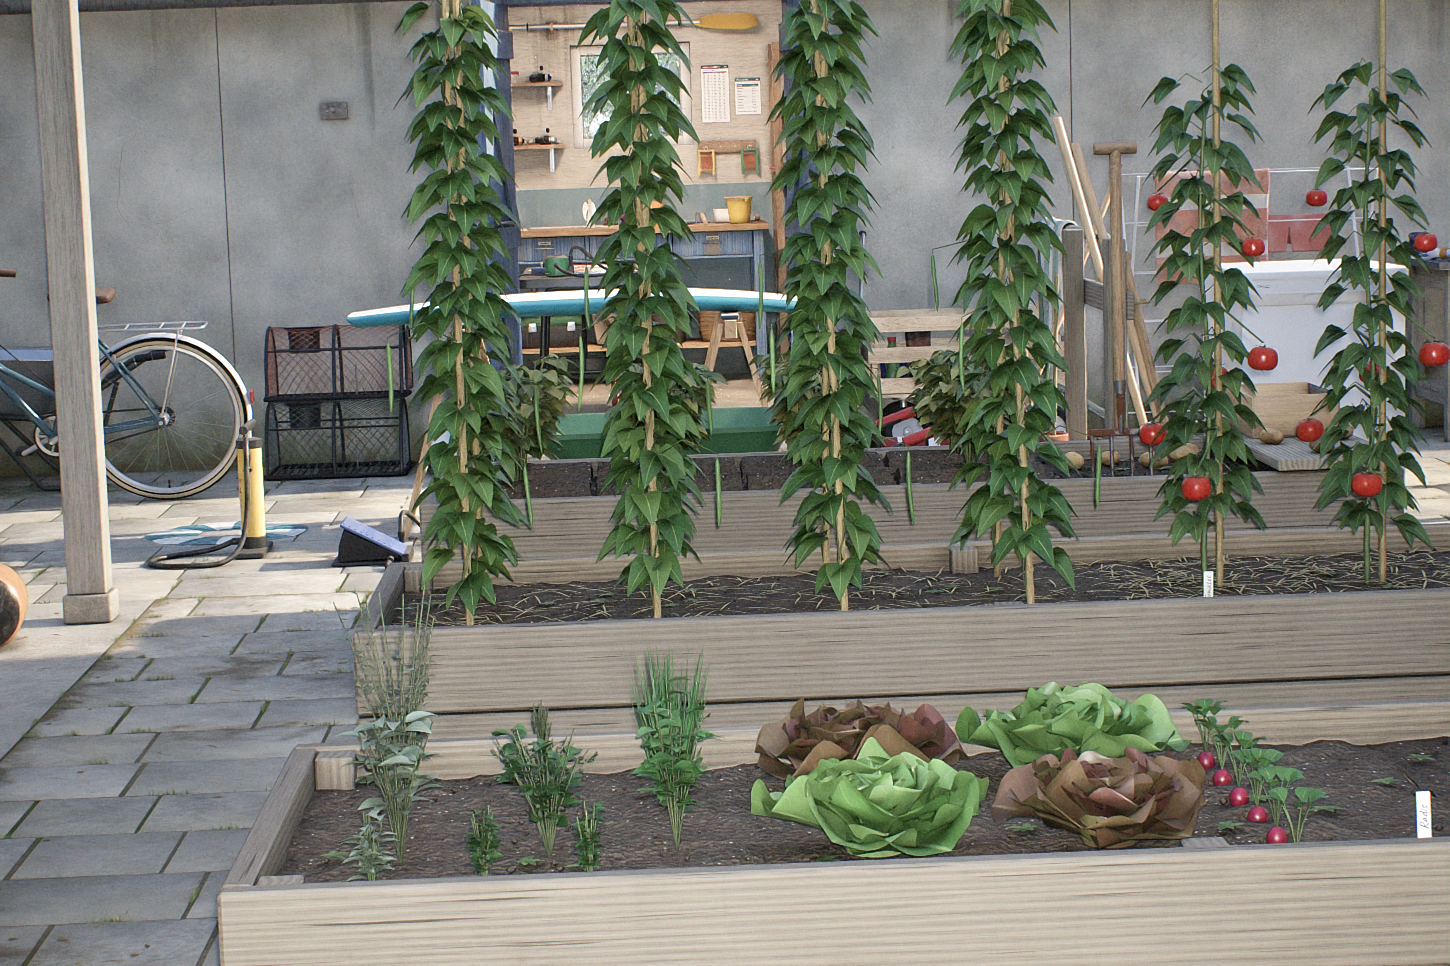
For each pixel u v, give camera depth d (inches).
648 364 226.17
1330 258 238.99
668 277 228.73
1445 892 146.88
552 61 653.78
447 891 144.93
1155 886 146.27
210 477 463.60
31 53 495.79
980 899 146.01
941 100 502.62
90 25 495.58
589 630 219.36
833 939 145.98
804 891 145.62
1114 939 146.53
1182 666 221.44
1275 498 296.15
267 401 483.91
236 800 252.38
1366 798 165.69
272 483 481.75
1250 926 146.72
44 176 341.08
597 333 648.12
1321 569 246.67
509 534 293.63
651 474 224.69
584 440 333.99
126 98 497.32
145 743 277.48
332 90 498.47
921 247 505.63
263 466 505.98
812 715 173.14
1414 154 506.89
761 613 234.20
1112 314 312.01
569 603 239.51
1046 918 146.27
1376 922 146.94
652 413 242.23
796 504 294.36
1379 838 157.48
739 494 294.02
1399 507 240.29
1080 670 221.18
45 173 341.04
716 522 294.28
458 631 219.01
